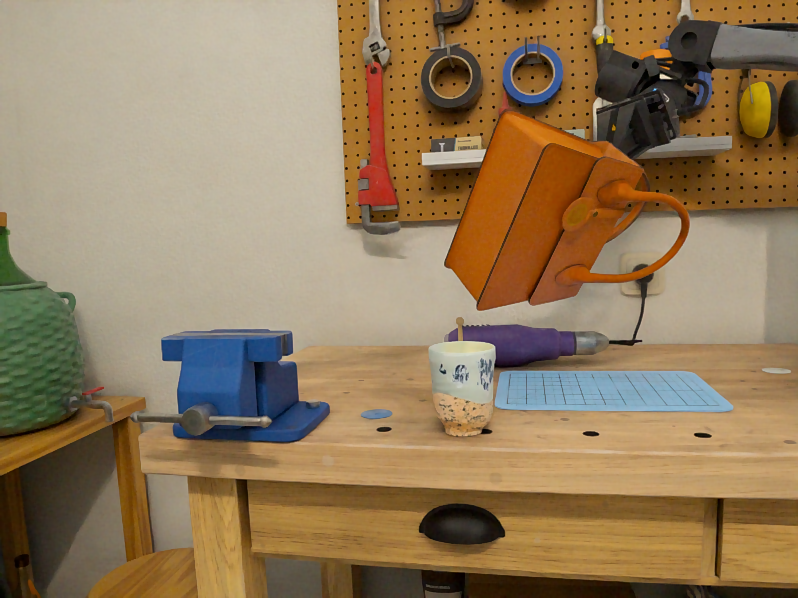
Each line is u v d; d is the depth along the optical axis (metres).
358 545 0.762
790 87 1.037
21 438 1.132
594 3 1.141
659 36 1.124
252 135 1.329
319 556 0.774
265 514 0.783
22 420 1.128
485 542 0.705
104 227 1.426
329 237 1.318
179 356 0.696
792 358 1.019
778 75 1.090
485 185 0.747
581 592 1.094
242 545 0.788
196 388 0.664
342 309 1.329
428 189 1.241
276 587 1.434
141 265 1.417
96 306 1.453
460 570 0.753
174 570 1.251
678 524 0.681
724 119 1.117
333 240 1.317
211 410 0.647
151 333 1.430
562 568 0.713
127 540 1.417
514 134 0.696
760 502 0.660
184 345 0.682
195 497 0.789
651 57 0.886
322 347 1.316
